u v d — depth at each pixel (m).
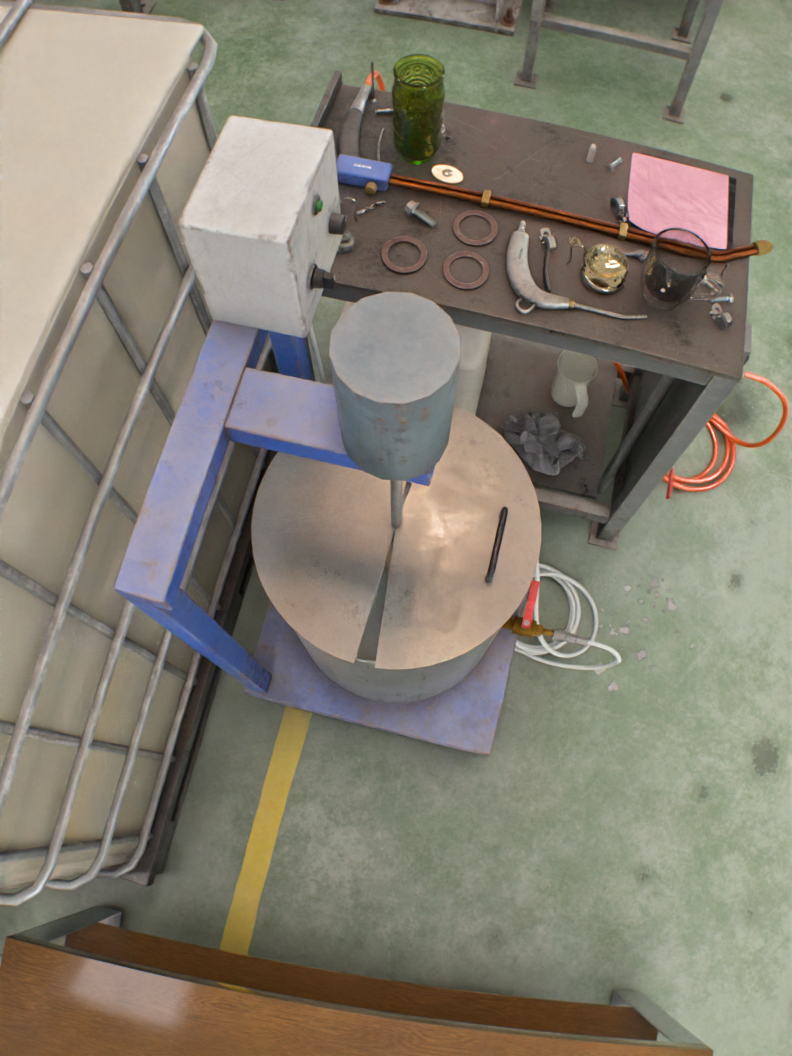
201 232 0.762
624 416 1.975
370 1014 1.178
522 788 1.707
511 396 1.821
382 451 0.795
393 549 1.173
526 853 1.664
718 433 1.963
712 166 1.235
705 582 1.846
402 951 1.602
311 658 1.633
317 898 1.635
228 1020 1.168
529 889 1.641
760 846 1.660
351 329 0.718
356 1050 1.156
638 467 1.551
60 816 1.059
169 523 0.852
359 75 2.339
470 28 2.410
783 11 2.480
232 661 1.264
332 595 1.152
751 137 2.281
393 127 1.252
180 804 1.675
